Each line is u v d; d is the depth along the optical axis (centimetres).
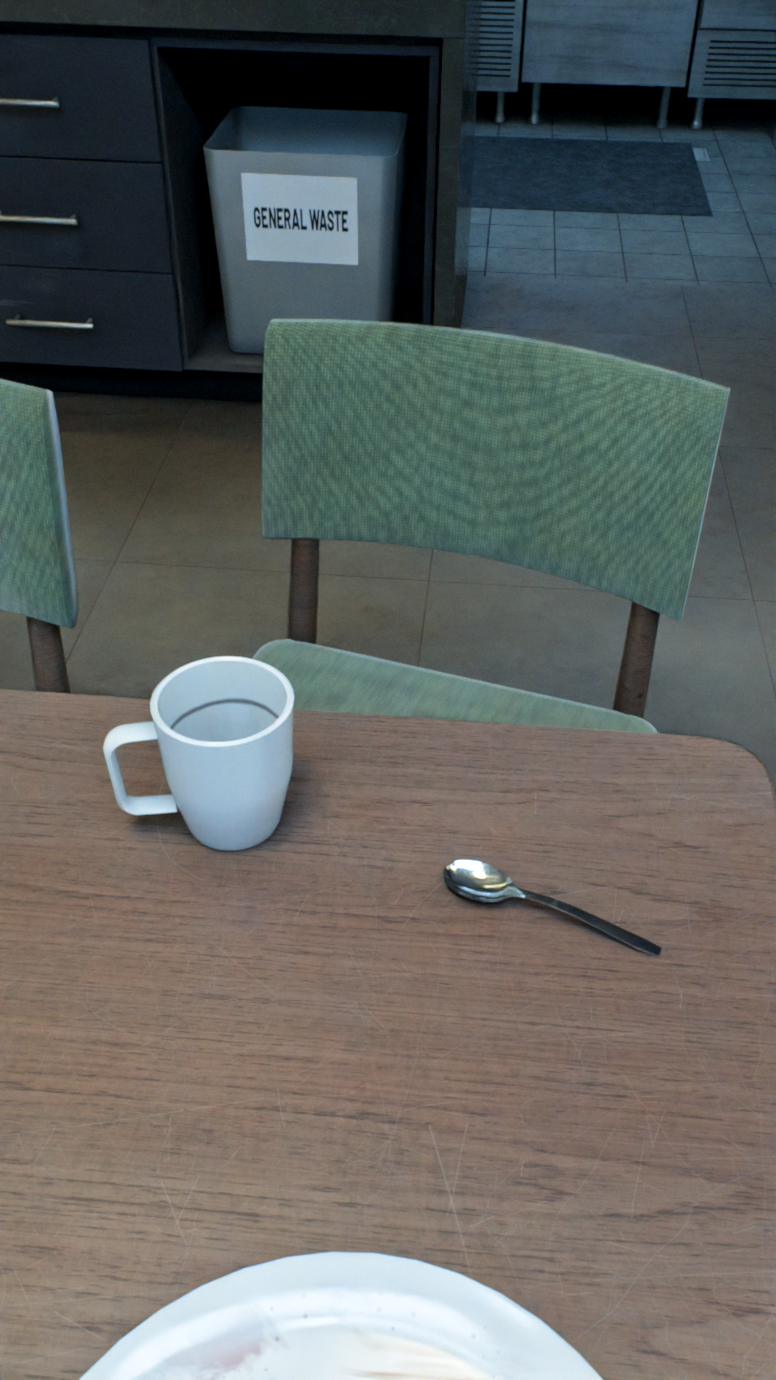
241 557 238.6
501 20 448.3
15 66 241.7
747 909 73.8
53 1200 59.3
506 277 352.4
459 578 233.7
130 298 268.8
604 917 73.2
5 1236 58.0
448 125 238.8
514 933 72.2
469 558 239.1
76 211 258.1
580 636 219.8
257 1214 58.9
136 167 251.4
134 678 209.2
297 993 68.7
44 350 278.3
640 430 117.1
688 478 116.0
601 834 78.5
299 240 263.9
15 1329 54.8
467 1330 52.9
